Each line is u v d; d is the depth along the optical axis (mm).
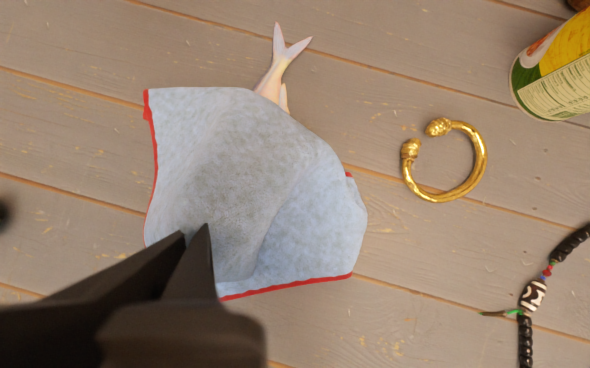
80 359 66
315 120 234
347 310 226
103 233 228
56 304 60
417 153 221
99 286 75
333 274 221
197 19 238
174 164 211
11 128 232
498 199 231
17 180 230
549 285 228
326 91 235
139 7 238
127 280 80
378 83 236
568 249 221
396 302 226
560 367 224
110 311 75
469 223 230
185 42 237
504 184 232
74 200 229
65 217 228
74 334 64
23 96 234
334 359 223
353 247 217
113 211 229
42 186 230
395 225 230
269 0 239
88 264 226
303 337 224
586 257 229
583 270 228
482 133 234
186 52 236
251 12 239
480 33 239
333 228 218
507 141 234
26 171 230
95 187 230
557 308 227
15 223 228
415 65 237
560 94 201
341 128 234
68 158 231
